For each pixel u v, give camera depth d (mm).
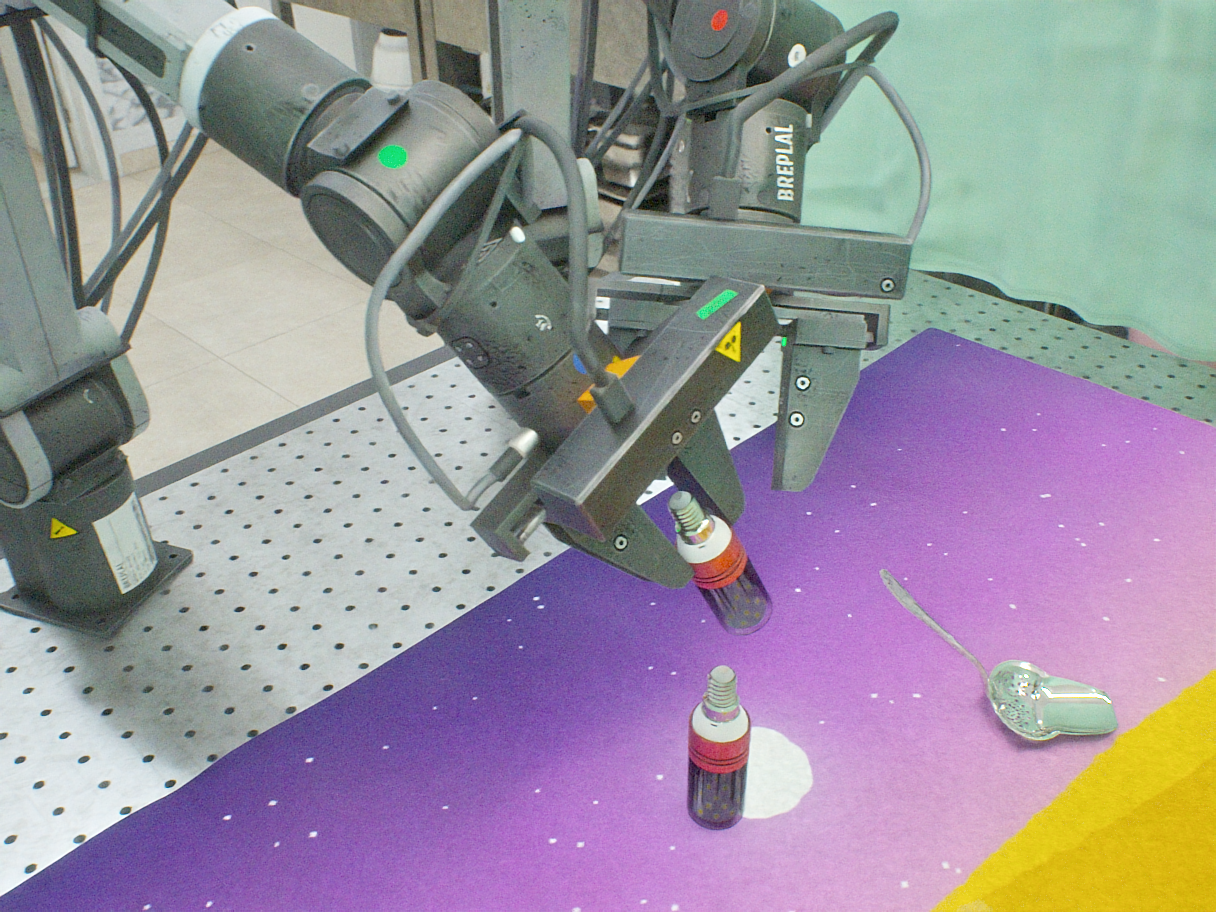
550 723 649
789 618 718
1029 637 701
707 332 467
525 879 563
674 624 716
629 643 699
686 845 579
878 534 787
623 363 491
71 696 679
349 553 789
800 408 560
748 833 584
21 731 656
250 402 2353
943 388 954
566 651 698
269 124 458
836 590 739
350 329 2620
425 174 452
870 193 1190
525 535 511
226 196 3343
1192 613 713
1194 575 743
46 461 660
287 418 945
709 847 578
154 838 584
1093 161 1011
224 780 616
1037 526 792
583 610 727
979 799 597
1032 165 1037
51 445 665
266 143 462
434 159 454
